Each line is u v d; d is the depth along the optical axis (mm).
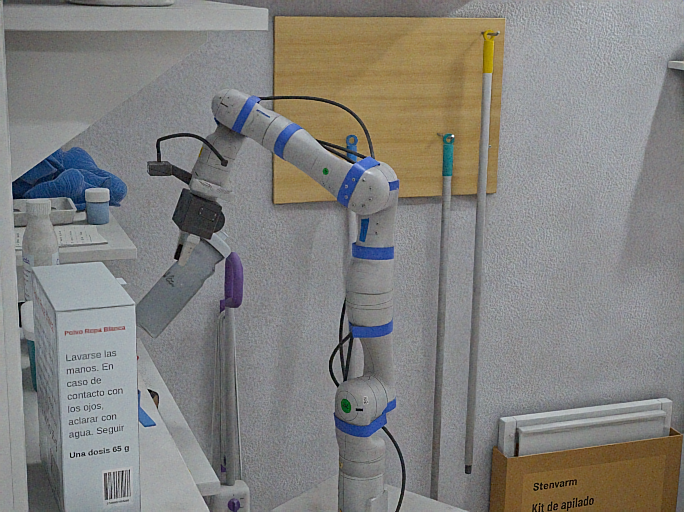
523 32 3183
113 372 1099
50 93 1053
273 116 2165
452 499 3471
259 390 3169
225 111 2162
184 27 999
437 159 3166
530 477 3411
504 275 3347
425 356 3322
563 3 3203
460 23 3093
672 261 3538
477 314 3260
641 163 3415
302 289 3141
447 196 3112
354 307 2161
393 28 3032
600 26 3260
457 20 3088
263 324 3127
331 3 2978
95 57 1059
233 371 3022
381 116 3080
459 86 3136
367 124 3072
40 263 1595
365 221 2178
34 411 1404
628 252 3475
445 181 3103
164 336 3039
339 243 3146
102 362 1093
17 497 889
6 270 845
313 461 3279
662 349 3605
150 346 3032
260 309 3113
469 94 3152
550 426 3421
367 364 2250
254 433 3195
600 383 3555
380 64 3044
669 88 3386
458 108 3151
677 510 2658
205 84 2917
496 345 3395
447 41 3093
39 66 1044
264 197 3041
